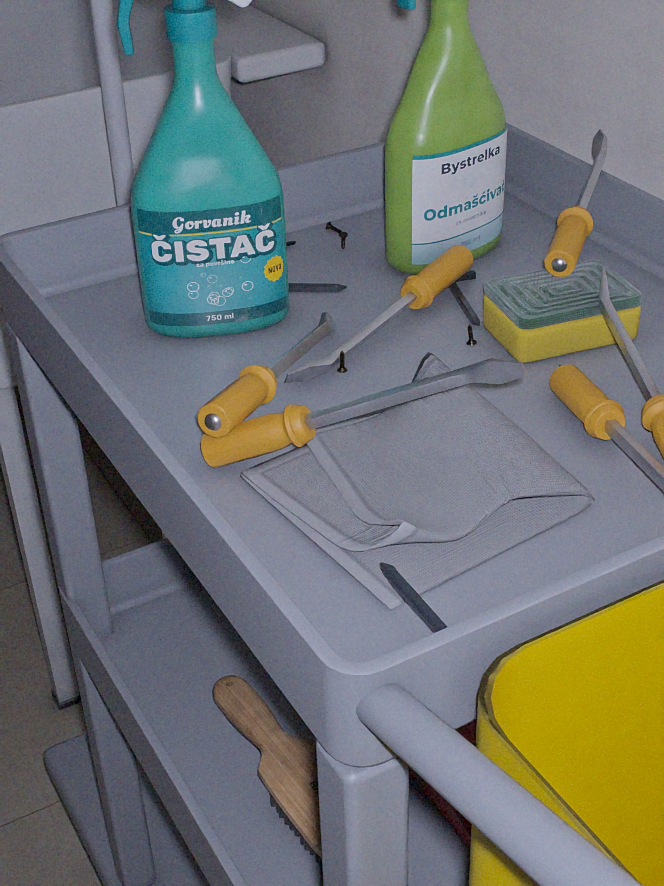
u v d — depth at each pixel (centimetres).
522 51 114.4
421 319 91.8
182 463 77.7
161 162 83.6
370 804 60.0
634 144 104.9
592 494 73.8
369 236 103.7
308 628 57.4
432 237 95.3
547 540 70.4
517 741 60.6
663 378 84.1
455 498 70.7
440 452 73.6
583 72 107.9
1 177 134.3
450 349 88.1
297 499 73.3
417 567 68.4
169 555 116.4
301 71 153.7
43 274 96.2
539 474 71.0
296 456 77.0
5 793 165.1
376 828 61.2
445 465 72.8
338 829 61.7
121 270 99.3
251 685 107.6
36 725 174.8
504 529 71.0
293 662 59.3
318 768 61.5
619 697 63.4
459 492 70.9
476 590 67.1
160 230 85.4
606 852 48.0
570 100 110.5
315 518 71.7
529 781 51.5
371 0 134.5
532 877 45.5
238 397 75.0
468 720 60.3
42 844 158.2
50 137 134.6
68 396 84.2
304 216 105.5
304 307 93.9
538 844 45.2
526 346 85.2
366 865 62.3
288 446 78.9
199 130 82.5
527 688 58.9
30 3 180.8
